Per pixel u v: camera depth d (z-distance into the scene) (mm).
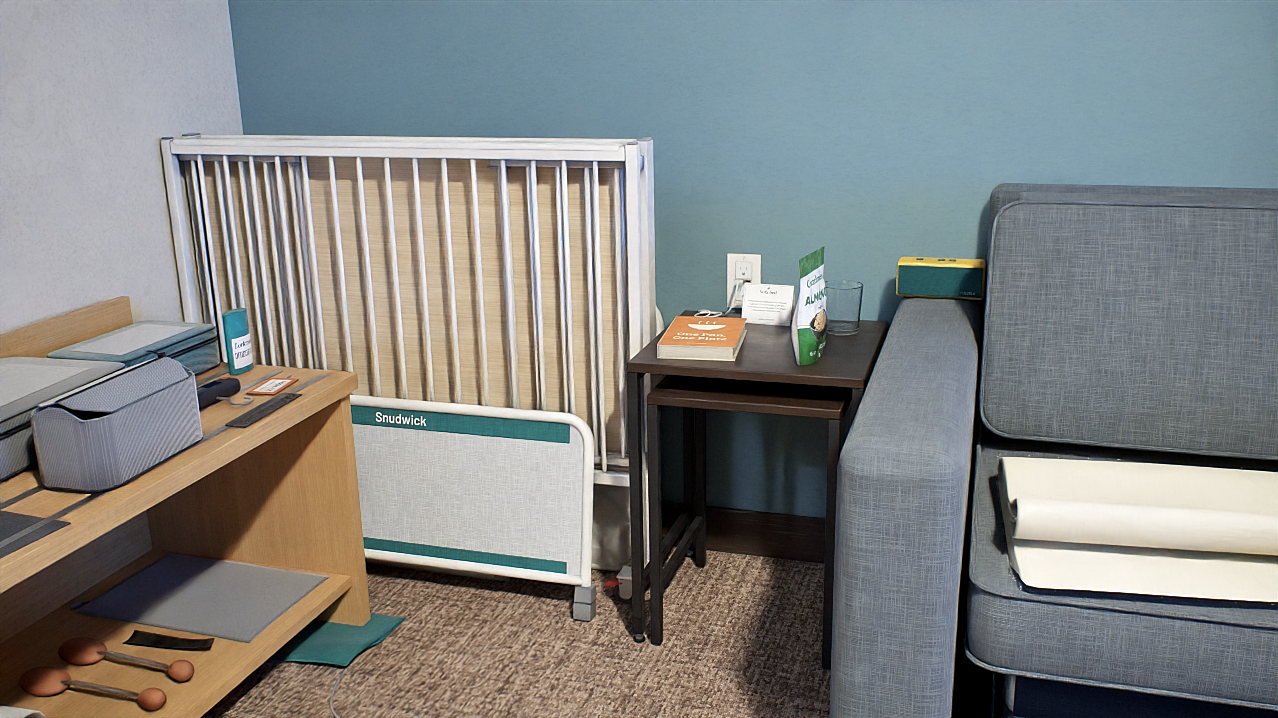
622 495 2469
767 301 2303
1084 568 1473
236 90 2638
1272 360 1772
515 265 2302
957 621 1586
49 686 1877
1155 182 2126
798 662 2141
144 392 1700
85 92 2206
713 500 2573
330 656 2159
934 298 2186
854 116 2253
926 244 2280
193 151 2369
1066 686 1580
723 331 2157
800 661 2144
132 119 2330
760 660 2150
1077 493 1626
